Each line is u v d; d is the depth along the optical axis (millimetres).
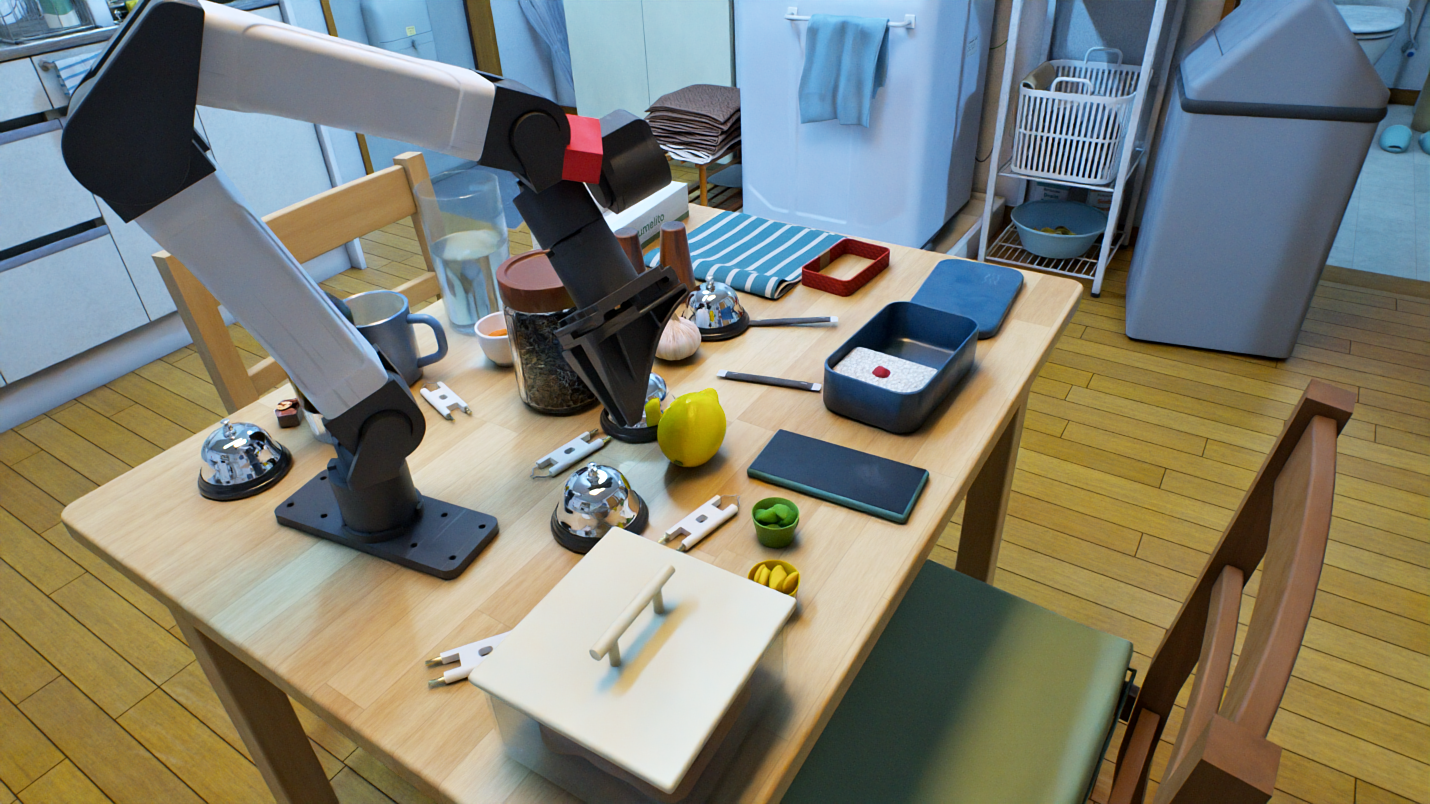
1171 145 2033
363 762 1354
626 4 3311
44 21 2207
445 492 800
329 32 3120
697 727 492
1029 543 1674
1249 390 2054
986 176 2885
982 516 1240
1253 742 444
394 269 2872
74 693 1494
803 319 1016
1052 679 887
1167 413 1996
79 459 2068
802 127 2501
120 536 772
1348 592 1533
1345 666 1406
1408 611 1492
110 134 499
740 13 2437
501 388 943
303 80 553
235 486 803
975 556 1283
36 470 2040
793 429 853
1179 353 2203
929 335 959
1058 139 2404
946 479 779
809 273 1093
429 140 606
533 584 698
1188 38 2386
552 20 3806
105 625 1621
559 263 694
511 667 534
